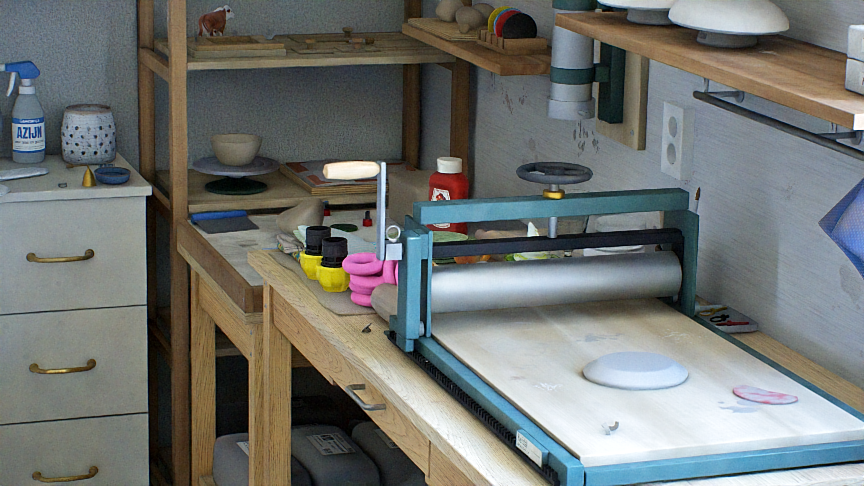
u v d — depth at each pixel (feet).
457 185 13.181
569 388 9.925
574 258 11.129
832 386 10.539
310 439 14.933
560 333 10.845
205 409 15.215
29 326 15.011
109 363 15.272
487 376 10.085
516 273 10.950
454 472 9.847
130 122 16.268
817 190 10.930
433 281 10.795
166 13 16.163
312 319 11.688
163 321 16.307
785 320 11.344
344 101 16.805
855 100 9.149
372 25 16.735
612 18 11.704
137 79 16.207
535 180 10.829
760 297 11.604
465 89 15.691
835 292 10.814
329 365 11.785
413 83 16.789
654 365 10.073
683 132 12.250
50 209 14.864
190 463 16.540
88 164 15.686
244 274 13.524
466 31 14.464
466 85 15.686
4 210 14.757
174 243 15.221
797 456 9.274
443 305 10.835
